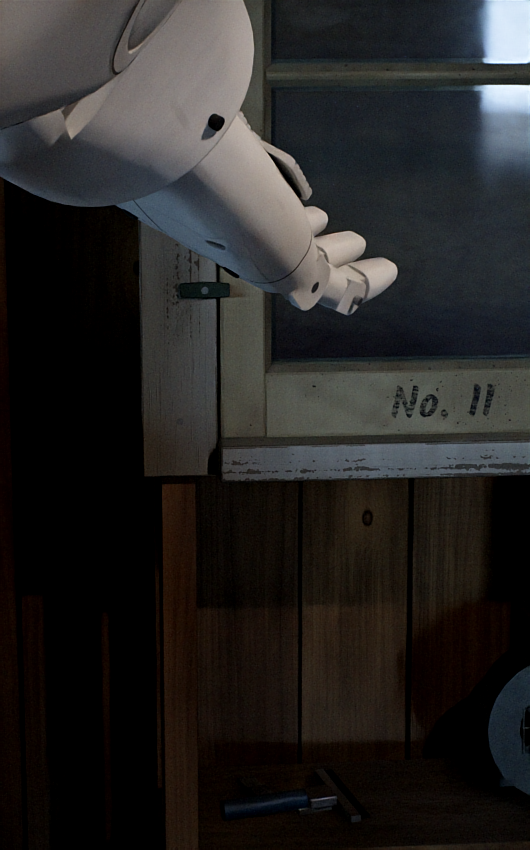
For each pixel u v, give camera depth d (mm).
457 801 2578
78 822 2789
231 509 2719
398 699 2797
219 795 2596
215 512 2718
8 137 496
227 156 595
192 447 2294
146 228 2238
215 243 626
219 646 2757
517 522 2780
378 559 2753
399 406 2308
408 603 2790
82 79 430
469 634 2787
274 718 2785
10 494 2686
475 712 2811
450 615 2779
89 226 2624
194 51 549
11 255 2623
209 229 612
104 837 2798
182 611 2357
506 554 2768
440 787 2621
